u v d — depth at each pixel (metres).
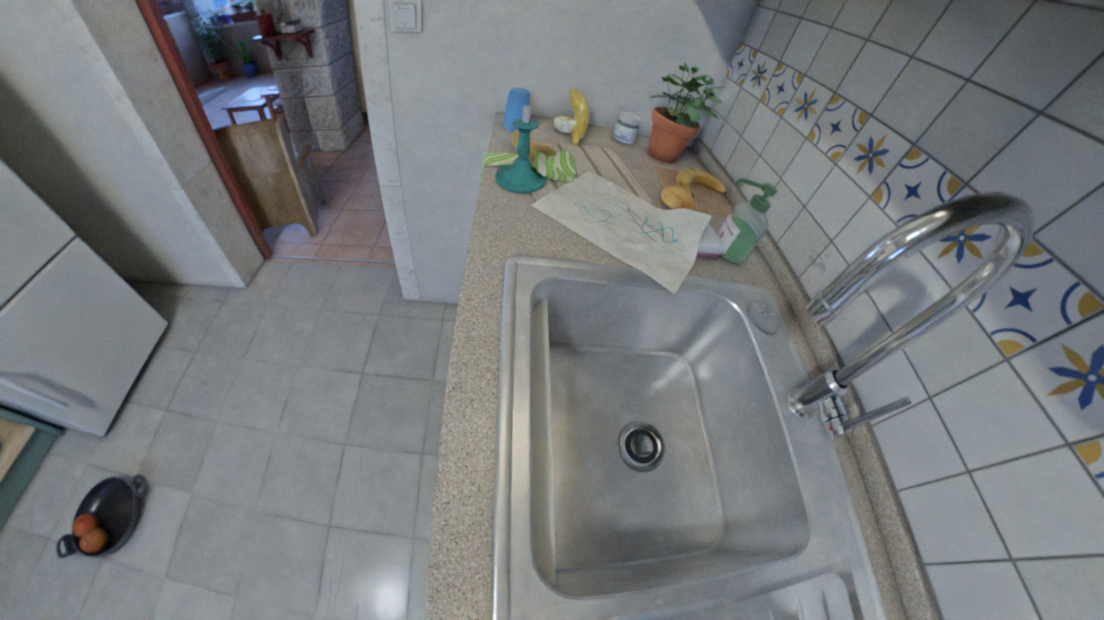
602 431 0.547
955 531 0.232
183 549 0.759
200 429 1.009
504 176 0.635
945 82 0.257
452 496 0.310
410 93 0.806
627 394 0.595
